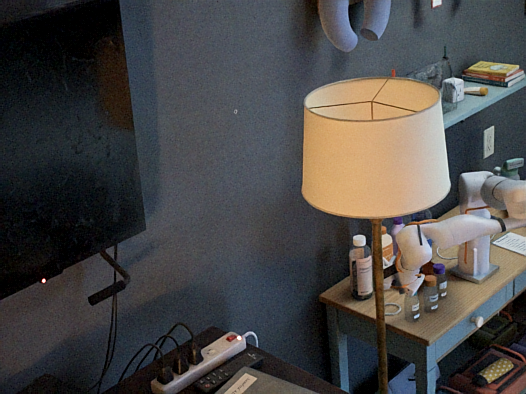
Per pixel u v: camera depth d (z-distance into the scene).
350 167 1.816
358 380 3.029
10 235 1.782
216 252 2.364
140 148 2.089
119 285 1.961
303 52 2.425
